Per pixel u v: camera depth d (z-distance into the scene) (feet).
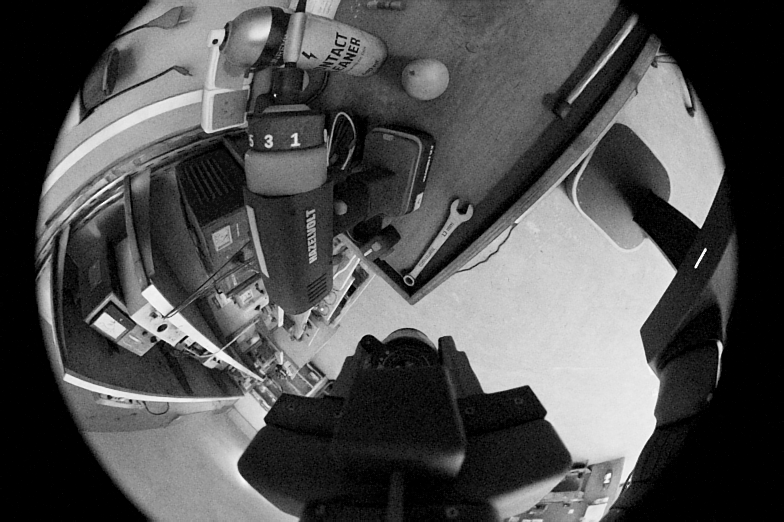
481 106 0.580
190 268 2.163
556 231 3.024
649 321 0.499
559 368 4.119
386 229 1.033
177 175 1.030
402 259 1.156
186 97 0.559
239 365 2.749
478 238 0.789
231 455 6.641
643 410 2.179
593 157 1.618
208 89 0.616
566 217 2.802
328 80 0.813
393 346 0.452
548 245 3.227
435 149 0.765
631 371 2.586
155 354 1.562
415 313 6.208
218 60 0.489
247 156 0.326
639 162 1.151
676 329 0.263
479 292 4.613
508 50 0.400
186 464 2.782
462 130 0.668
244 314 2.212
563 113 0.404
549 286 3.535
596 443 3.991
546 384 4.594
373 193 0.660
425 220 0.960
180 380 1.836
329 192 0.455
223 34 0.207
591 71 0.254
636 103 0.956
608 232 1.876
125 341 0.658
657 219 1.027
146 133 0.493
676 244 0.667
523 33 0.324
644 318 2.172
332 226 0.535
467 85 0.559
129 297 0.662
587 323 3.235
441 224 0.924
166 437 3.025
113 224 0.778
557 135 0.482
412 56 0.582
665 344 0.317
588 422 4.020
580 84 0.313
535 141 0.541
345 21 0.571
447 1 0.358
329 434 0.191
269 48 0.314
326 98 0.879
